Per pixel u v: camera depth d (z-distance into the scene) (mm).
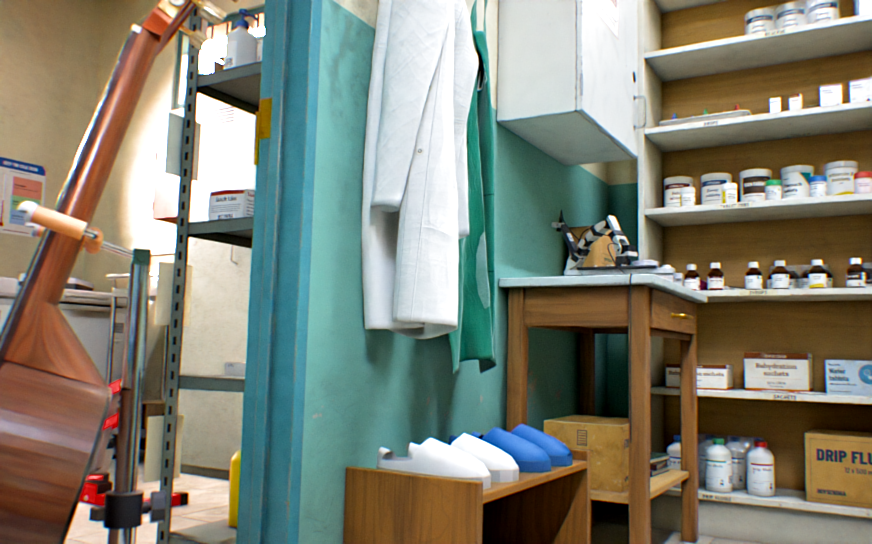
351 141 1574
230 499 1852
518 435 1841
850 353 2578
